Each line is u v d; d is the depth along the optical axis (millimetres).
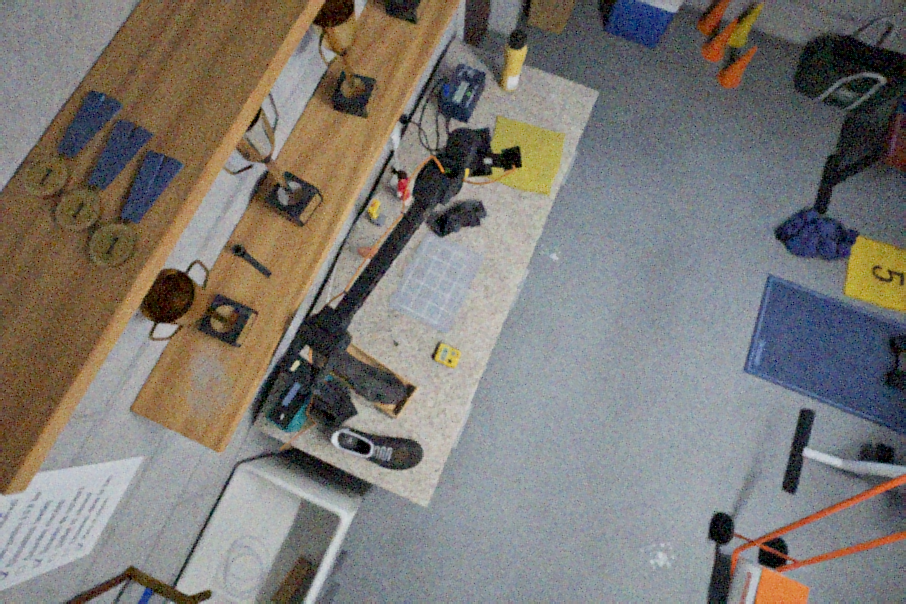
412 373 1309
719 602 1973
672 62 2620
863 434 2137
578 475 2095
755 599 1687
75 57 474
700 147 2492
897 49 2469
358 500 1461
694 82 2589
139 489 910
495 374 2203
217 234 817
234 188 810
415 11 929
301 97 893
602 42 2653
